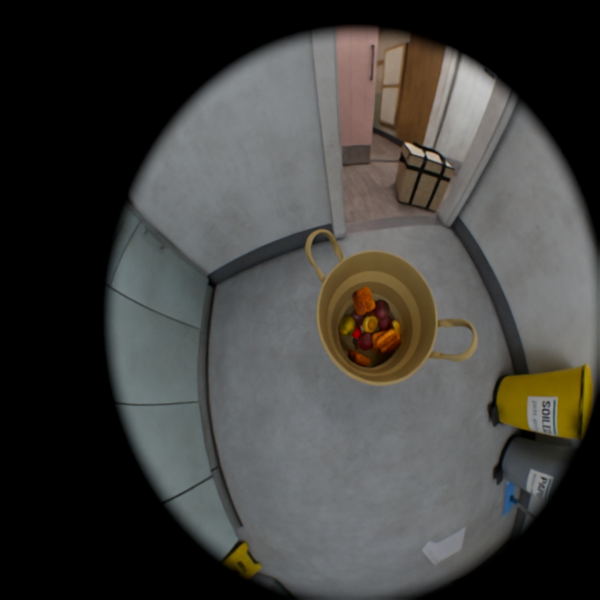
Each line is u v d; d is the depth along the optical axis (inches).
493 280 26.60
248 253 27.02
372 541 12.07
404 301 19.37
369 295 20.51
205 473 10.64
